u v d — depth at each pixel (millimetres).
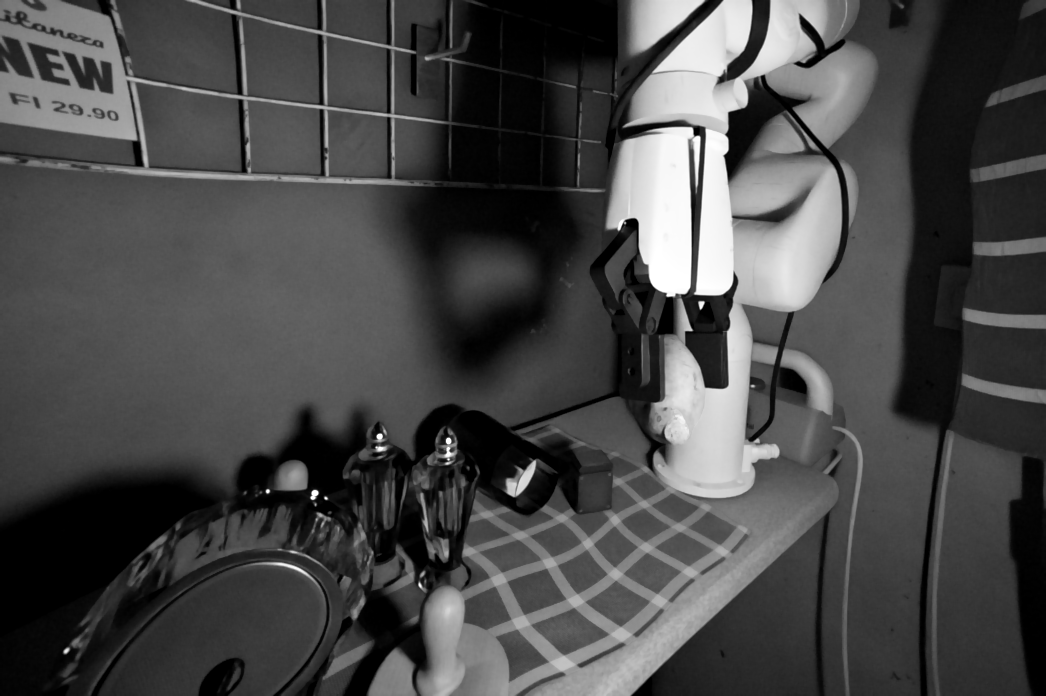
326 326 646
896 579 861
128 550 556
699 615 480
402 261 701
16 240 482
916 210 804
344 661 414
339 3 610
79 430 519
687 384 350
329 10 604
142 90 511
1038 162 519
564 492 644
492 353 818
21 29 421
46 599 536
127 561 558
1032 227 522
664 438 336
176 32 521
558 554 535
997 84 538
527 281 846
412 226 704
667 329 1117
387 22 649
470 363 793
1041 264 520
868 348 864
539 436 782
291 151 596
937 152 781
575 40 852
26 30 422
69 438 517
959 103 760
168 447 557
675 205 346
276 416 620
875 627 891
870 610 893
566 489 650
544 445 755
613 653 426
